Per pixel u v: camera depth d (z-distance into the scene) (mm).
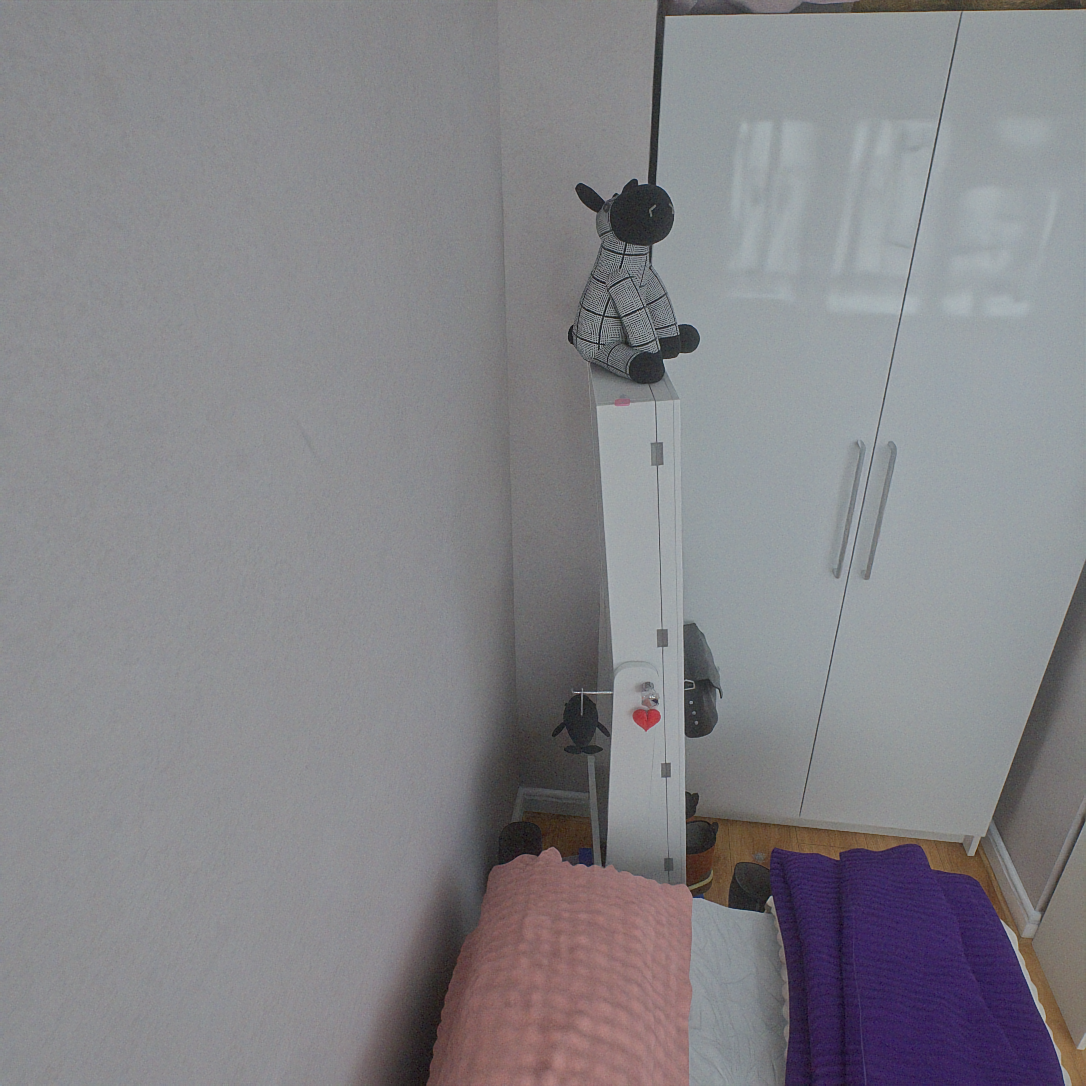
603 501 1255
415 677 1184
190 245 555
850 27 1367
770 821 2340
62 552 451
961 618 1869
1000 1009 1162
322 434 797
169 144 525
